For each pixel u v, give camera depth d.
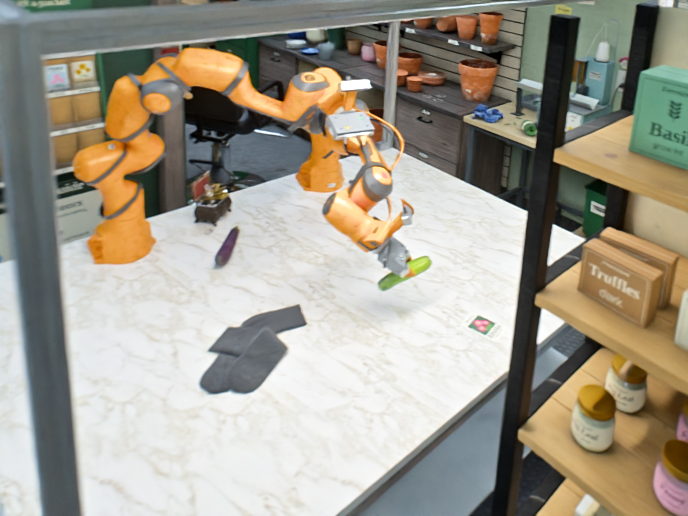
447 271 1.870
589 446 1.127
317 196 2.298
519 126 3.102
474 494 1.670
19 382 1.332
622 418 1.216
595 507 1.340
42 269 0.637
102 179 1.693
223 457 1.188
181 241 1.928
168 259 1.827
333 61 4.400
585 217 3.095
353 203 1.614
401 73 3.922
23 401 1.284
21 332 0.654
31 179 0.611
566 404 1.241
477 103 3.636
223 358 1.434
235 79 1.632
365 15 0.884
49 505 0.690
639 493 1.056
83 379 1.353
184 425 1.254
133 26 0.645
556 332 1.647
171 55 1.692
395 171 2.573
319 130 1.942
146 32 0.664
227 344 1.471
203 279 1.743
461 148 3.485
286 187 2.353
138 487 1.115
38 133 0.598
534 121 3.199
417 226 2.129
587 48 3.344
